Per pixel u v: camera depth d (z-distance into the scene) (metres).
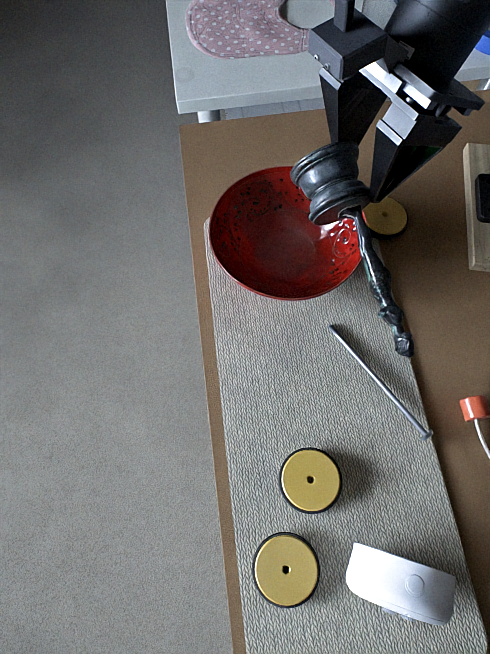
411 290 0.589
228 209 0.576
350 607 0.452
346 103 0.370
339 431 0.518
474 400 0.506
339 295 0.584
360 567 0.404
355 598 0.455
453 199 0.643
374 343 0.558
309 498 0.476
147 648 1.068
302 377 0.543
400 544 0.473
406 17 0.306
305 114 0.710
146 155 1.642
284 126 0.701
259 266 0.593
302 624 0.447
